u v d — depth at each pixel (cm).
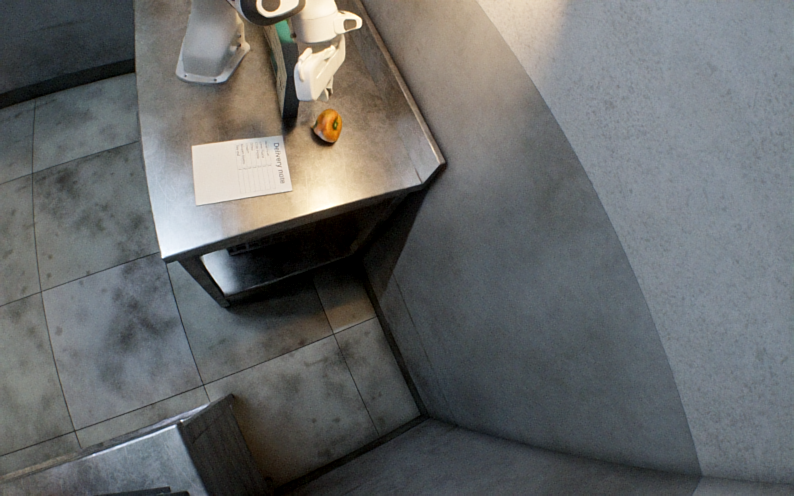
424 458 103.2
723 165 32.8
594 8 39.7
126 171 131.2
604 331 55.5
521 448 84.2
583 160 50.4
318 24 54.6
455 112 72.5
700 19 29.1
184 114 68.3
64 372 96.9
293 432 127.6
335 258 137.0
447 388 117.3
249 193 68.9
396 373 152.9
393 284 130.0
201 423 64.7
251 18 47.4
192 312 127.2
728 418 37.5
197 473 45.1
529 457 77.9
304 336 142.9
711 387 39.6
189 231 61.9
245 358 130.2
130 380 108.2
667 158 38.9
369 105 89.0
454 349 104.4
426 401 139.0
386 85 87.2
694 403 42.4
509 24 52.9
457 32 63.6
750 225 31.6
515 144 61.3
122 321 113.7
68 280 107.8
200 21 64.3
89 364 102.6
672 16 31.7
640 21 35.3
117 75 140.2
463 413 112.5
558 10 44.4
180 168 64.7
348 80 89.2
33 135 114.2
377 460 115.5
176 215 61.6
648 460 51.5
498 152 65.7
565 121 50.9
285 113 76.2
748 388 34.6
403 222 108.3
